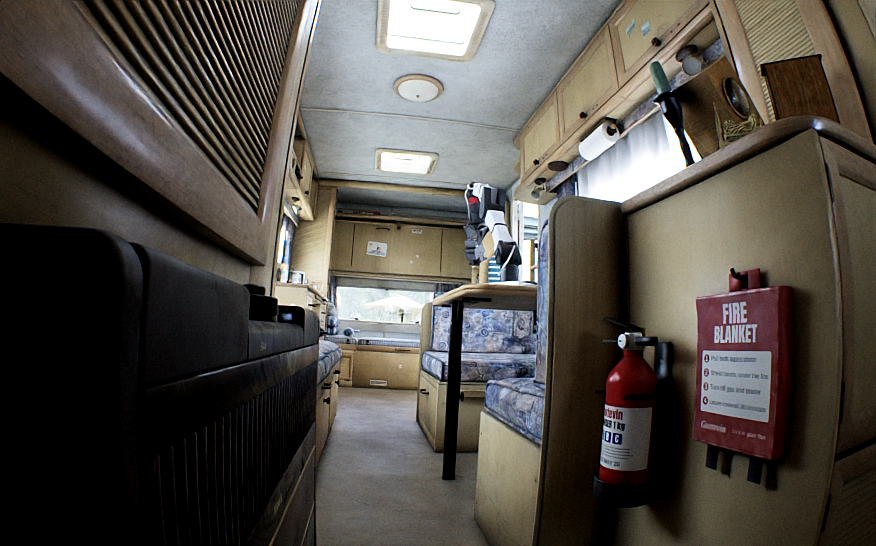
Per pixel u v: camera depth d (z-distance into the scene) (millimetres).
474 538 987
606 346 758
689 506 499
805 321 363
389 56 2110
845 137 362
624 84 1557
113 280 106
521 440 846
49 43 114
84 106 149
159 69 225
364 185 4081
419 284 4781
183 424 148
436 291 4775
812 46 631
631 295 740
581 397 736
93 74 150
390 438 2062
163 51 224
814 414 330
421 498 1271
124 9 170
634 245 741
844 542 299
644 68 1397
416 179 3990
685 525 496
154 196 245
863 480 314
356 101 2595
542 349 811
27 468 90
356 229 4616
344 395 3353
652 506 583
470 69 2198
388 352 3988
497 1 1648
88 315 102
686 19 1128
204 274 182
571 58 2003
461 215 4999
